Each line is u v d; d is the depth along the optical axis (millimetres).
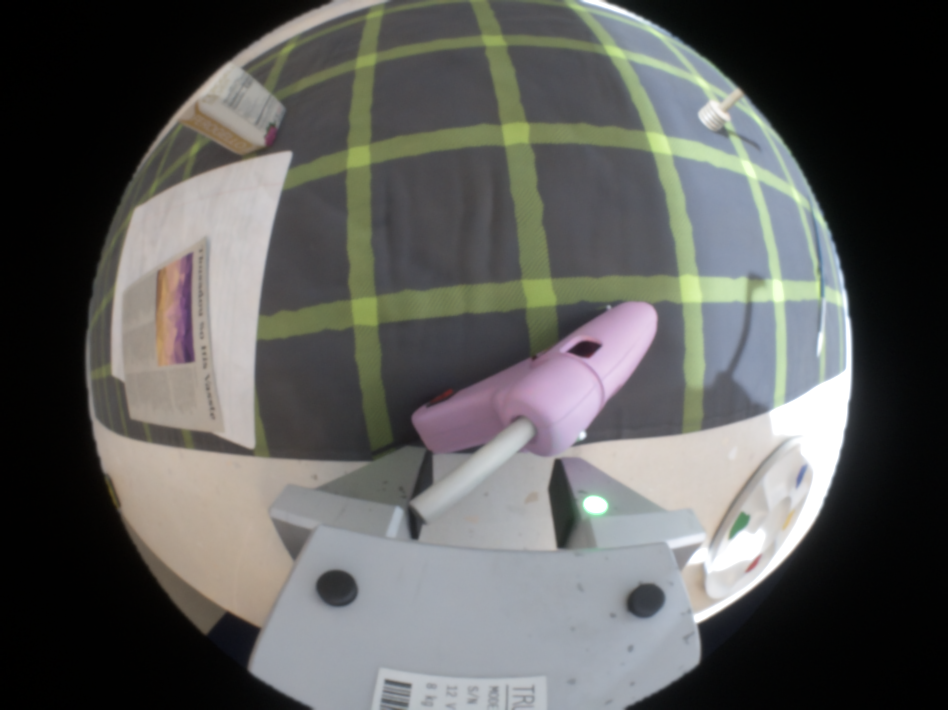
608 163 155
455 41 151
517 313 164
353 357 176
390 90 159
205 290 176
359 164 165
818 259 138
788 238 145
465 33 149
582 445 173
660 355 164
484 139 159
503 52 150
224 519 201
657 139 150
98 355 212
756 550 162
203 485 199
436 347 168
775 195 142
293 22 137
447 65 154
